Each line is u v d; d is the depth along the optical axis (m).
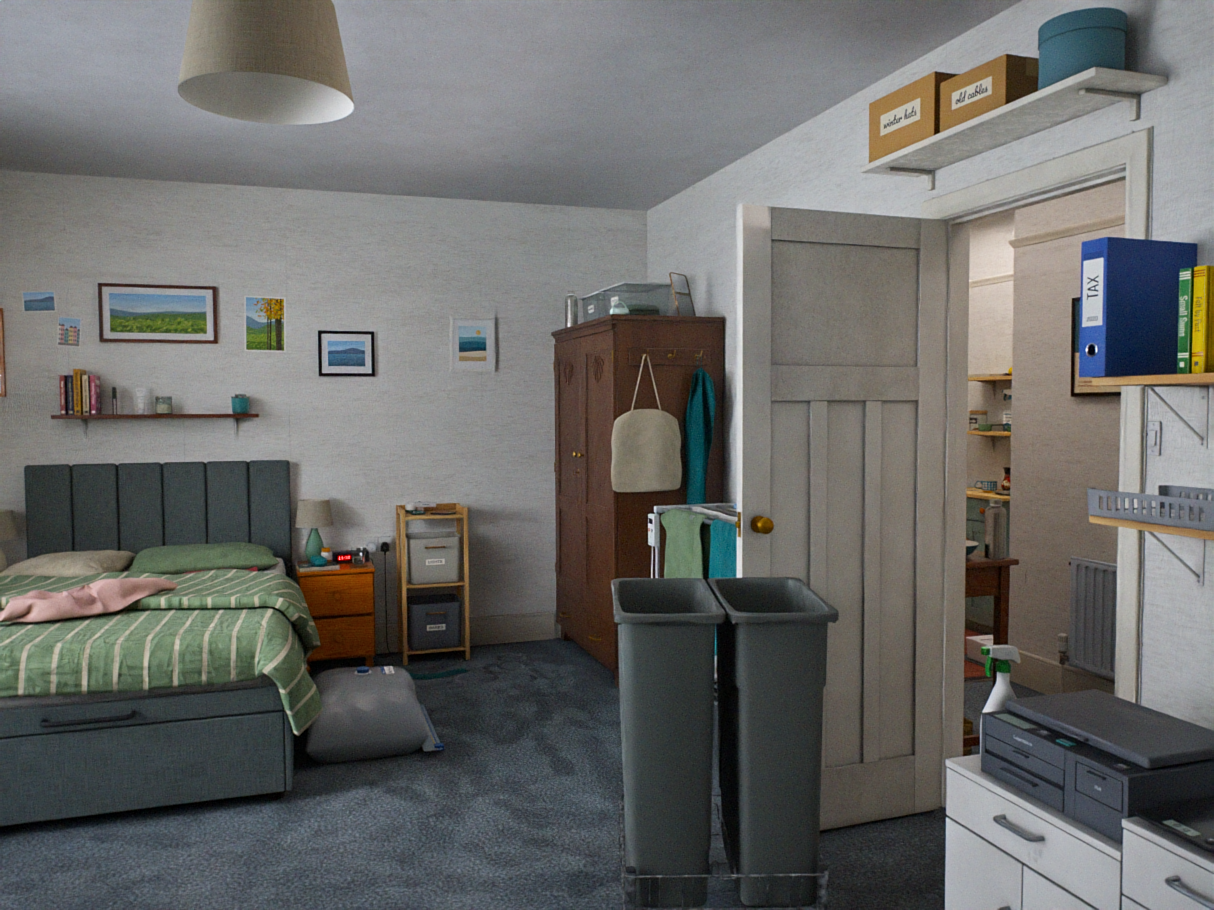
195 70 2.022
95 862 2.927
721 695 2.645
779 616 2.342
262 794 3.437
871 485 3.101
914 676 3.202
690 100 3.710
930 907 2.640
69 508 4.835
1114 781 1.801
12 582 4.064
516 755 3.809
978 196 2.982
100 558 4.490
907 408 3.148
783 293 2.968
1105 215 4.206
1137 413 2.436
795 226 2.960
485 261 5.508
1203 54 2.258
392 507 5.408
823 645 2.378
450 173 4.846
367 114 3.866
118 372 4.941
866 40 3.110
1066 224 4.419
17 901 2.697
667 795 2.392
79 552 4.624
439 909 2.643
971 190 3.012
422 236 5.391
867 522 3.102
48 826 3.182
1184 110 2.309
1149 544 2.429
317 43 2.082
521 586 5.664
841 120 3.742
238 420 5.133
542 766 3.691
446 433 5.484
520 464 5.628
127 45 3.120
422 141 4.262
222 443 5.113
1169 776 1.802
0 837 3.102
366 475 5.355
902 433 3.145
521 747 3.898
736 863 2.489
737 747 2.437
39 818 3.111
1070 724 1.988
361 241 5.289
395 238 5.345
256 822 3.204
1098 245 2.205
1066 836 1.887
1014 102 2.532
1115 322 2.201
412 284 5.386
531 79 3.463
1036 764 1.991
